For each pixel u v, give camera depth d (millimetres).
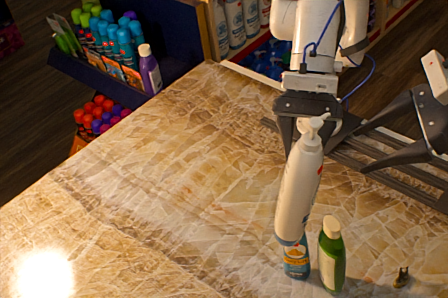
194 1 2053
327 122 1037
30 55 3639
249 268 1388
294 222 1034
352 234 1425
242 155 1669
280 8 1091
